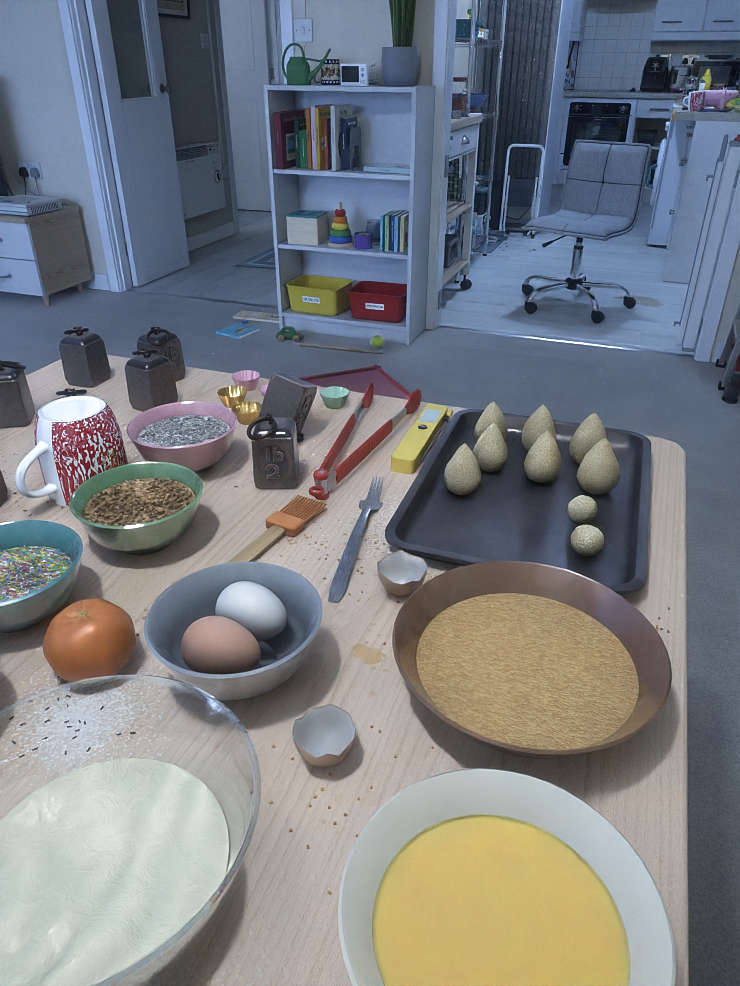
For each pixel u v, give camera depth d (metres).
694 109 3.924
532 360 3.194
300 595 0.546
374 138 3.193
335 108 2.977
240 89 5.836
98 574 0.640
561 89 5.305
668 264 4.284
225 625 0.494
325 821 0.433
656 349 3.320
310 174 3.122
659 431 2.587
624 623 0.534
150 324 3.609
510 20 4.826
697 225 4.132
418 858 0.392
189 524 0.659
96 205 3.872
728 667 1.582
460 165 5.189
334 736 0.479
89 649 0.501
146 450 0.746
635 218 3.682
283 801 0.445
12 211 3.625
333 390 0.961
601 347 3.341
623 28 6.451
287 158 3.161
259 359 3.194
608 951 0.351
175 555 0.665
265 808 0.441
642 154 3.572
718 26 5.972
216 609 0.529
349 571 0.635
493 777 0.415
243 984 0.357
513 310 3.830
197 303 3.921
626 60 6.558
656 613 0.597
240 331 3.484
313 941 0.374
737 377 2.759
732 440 2.527
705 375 3.048
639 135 6.409
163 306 3.872
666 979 0.323
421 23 2.939
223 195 5.072
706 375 3.048
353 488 0.769
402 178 2.996
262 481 0.761
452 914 0.366
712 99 3.935
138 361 0.904
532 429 0.812
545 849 0.396
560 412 2.724
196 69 4.692
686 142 4.748
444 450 0.814
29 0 3.463
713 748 1.395
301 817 0.435
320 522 0.713
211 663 0.483
